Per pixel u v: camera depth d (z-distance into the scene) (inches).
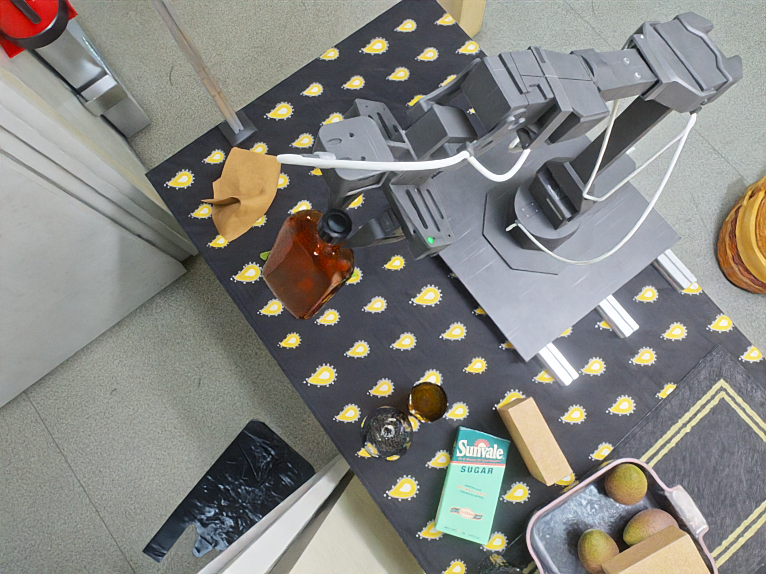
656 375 37.12
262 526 26.53
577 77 16.36
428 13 43.86
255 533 25.22
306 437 65.08
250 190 39.78
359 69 42.94
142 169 70.19
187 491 64.15
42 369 65.67
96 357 67.97
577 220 34.84
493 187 38.55
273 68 76.11
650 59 19.68
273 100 42.58
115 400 66.73
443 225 17.96
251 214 38.74
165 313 68.93
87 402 66.78
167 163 41.69
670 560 30.08
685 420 36.26
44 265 49.74
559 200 32.75
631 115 26.59
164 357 67.71
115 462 65.12
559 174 31.82
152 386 66.97
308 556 27.66
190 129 74.45
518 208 35.13
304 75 42.98
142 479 64.60
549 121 15.65
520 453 36.10
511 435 36.16
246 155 41.02
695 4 76.30
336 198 19.55
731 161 71.04
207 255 39.98
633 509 34.69
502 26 76.45
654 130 72.32
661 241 37.68
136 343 68.20
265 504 63.44
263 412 65.88
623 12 76.36
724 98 73.02
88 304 60.41
